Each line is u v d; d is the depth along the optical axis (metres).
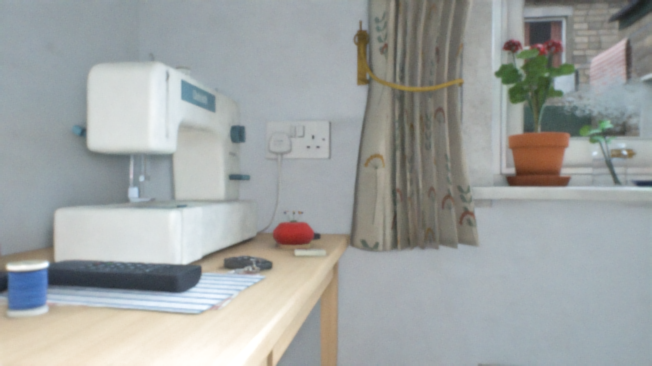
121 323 0.370
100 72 0.614
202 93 0.747
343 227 1.067
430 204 0.960
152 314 0.396
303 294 0.500
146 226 0.587
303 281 0.532
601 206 0.989
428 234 0.982
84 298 0.441
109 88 0.610
